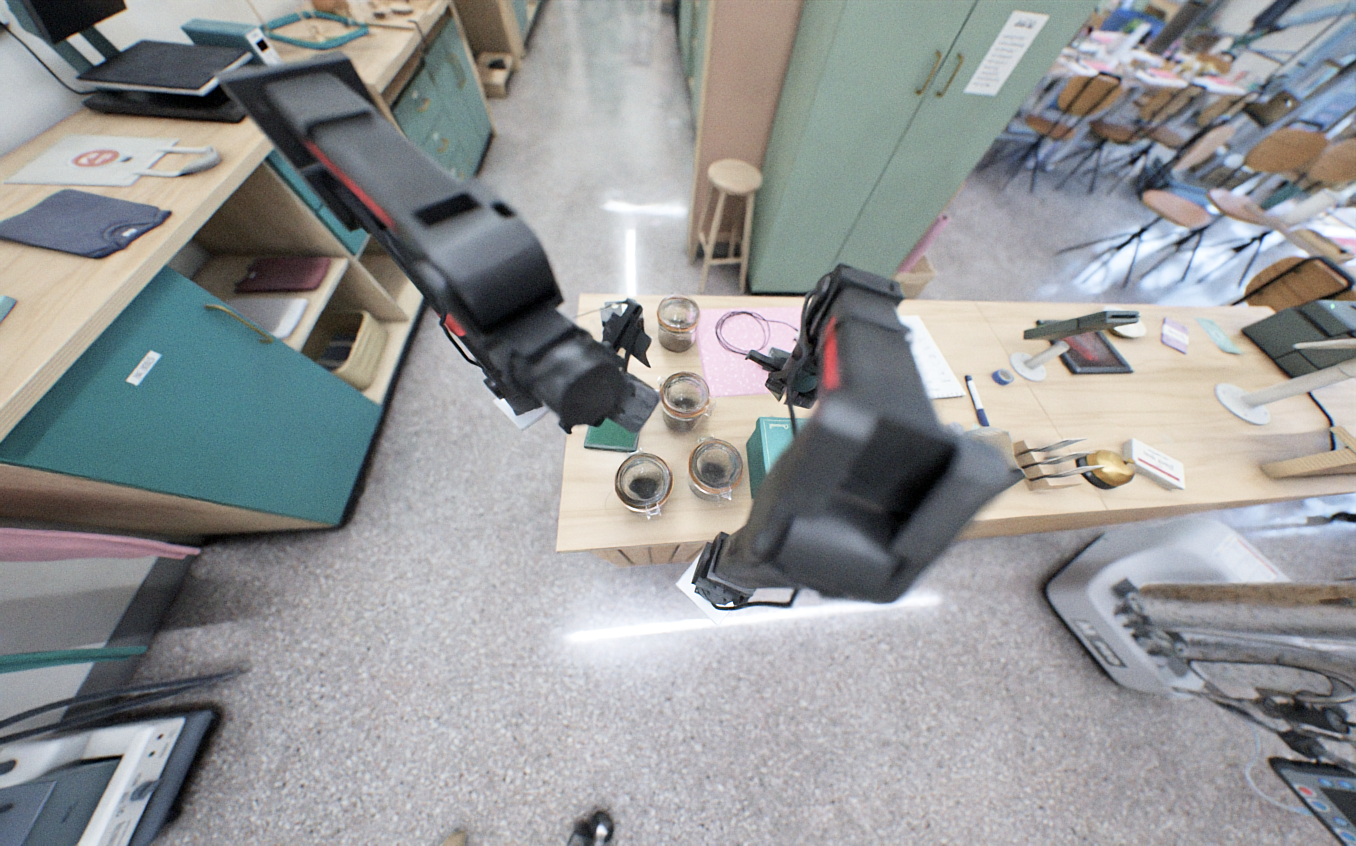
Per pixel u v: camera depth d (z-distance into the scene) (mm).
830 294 305
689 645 1262
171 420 826
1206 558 1249
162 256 809
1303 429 820
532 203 2383
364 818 985
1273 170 2308
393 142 226
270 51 1148
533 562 1338
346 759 1036
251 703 1072
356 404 1349
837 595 196
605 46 3823
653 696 1182
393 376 1617
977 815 1123
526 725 1114
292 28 1564
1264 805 1214
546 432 1597
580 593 1305
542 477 1497
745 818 1065
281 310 1199
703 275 2021
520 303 228
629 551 766
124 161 920
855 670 1279
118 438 743
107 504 851
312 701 1089
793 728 1180
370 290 1509
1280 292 1537
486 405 1630
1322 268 1434
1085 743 1245
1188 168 3446
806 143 1383
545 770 1069
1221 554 1257
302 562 1260
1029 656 1361
